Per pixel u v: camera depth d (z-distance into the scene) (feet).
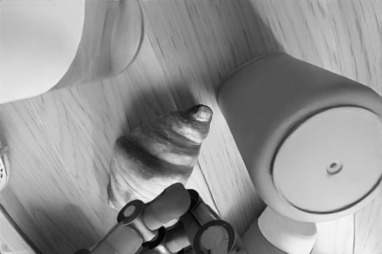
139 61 0.491
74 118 0.566
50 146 0.610
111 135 0.569
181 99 0.511
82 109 0.553
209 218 0.284
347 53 0.428
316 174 0.187
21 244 0.801
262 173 0.194
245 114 0.241
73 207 0.687
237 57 0.463
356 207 0.194
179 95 0.508
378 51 0.414
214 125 0.523
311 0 0.402
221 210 0.611
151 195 0.459
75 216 0.702
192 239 0.266
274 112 0.183
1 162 0.565
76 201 0.675
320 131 0.173
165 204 0.261
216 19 0.441
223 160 0.554
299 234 0.431
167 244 0.283
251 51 0.455
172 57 0.479
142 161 0.433
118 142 0.473
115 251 0.231
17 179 0.685
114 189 0.509
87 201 0.669
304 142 0.178
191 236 0.269
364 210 0.557
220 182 0.578
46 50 0.202
